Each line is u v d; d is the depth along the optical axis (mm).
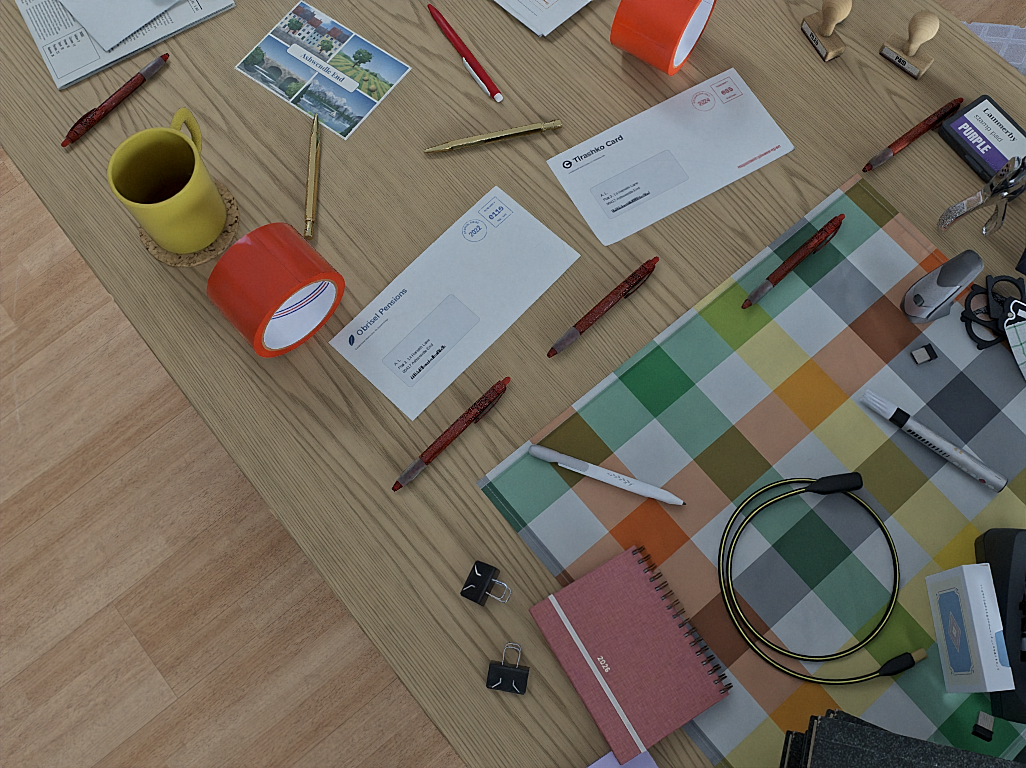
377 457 822
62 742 1440
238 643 1488
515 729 751
